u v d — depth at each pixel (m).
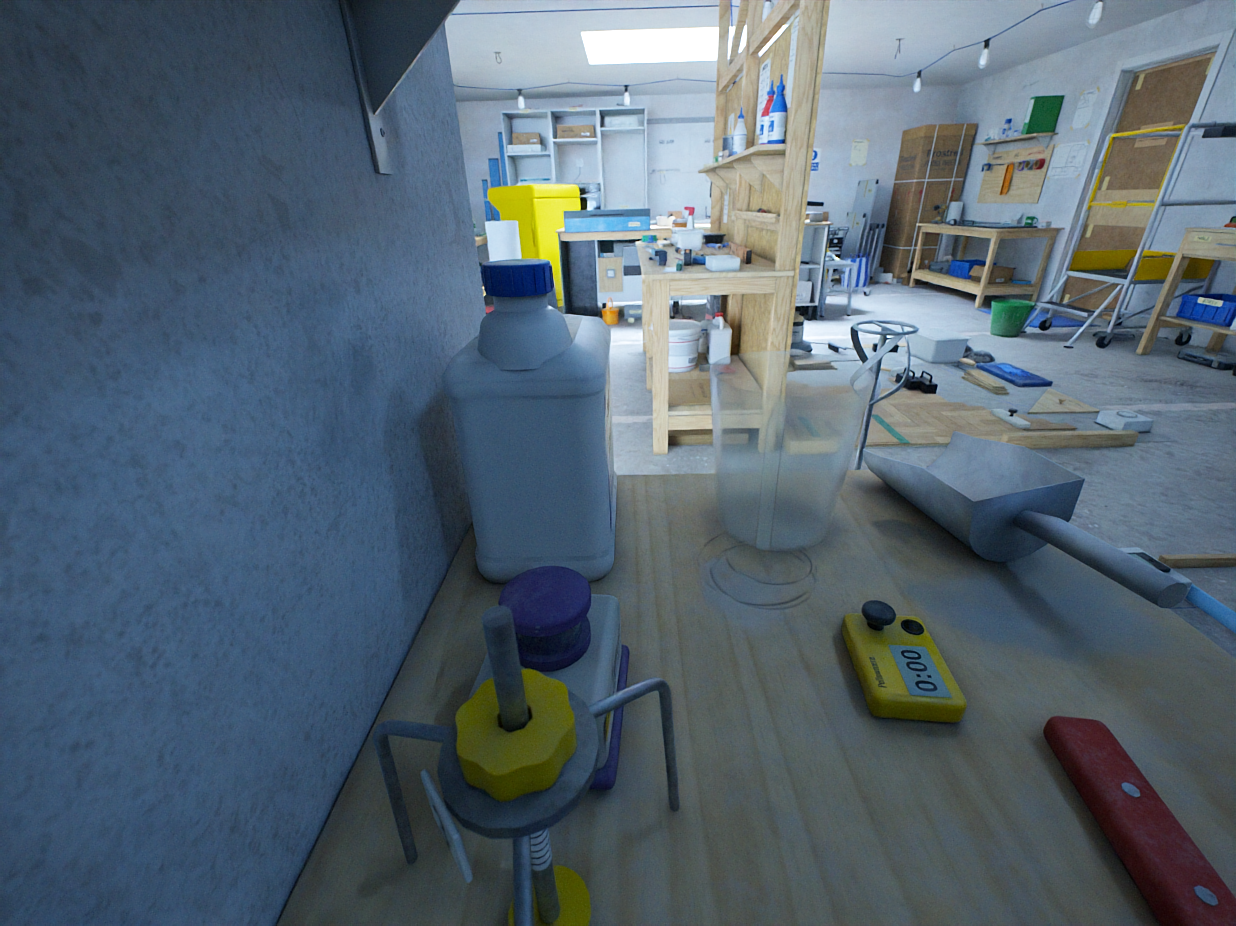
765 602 0.463
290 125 0.297
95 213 0.187
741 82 3.118
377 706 0.381
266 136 0.277
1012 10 4.023
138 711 0.199
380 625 0.389
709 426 2.522
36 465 0.167
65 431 0.176
